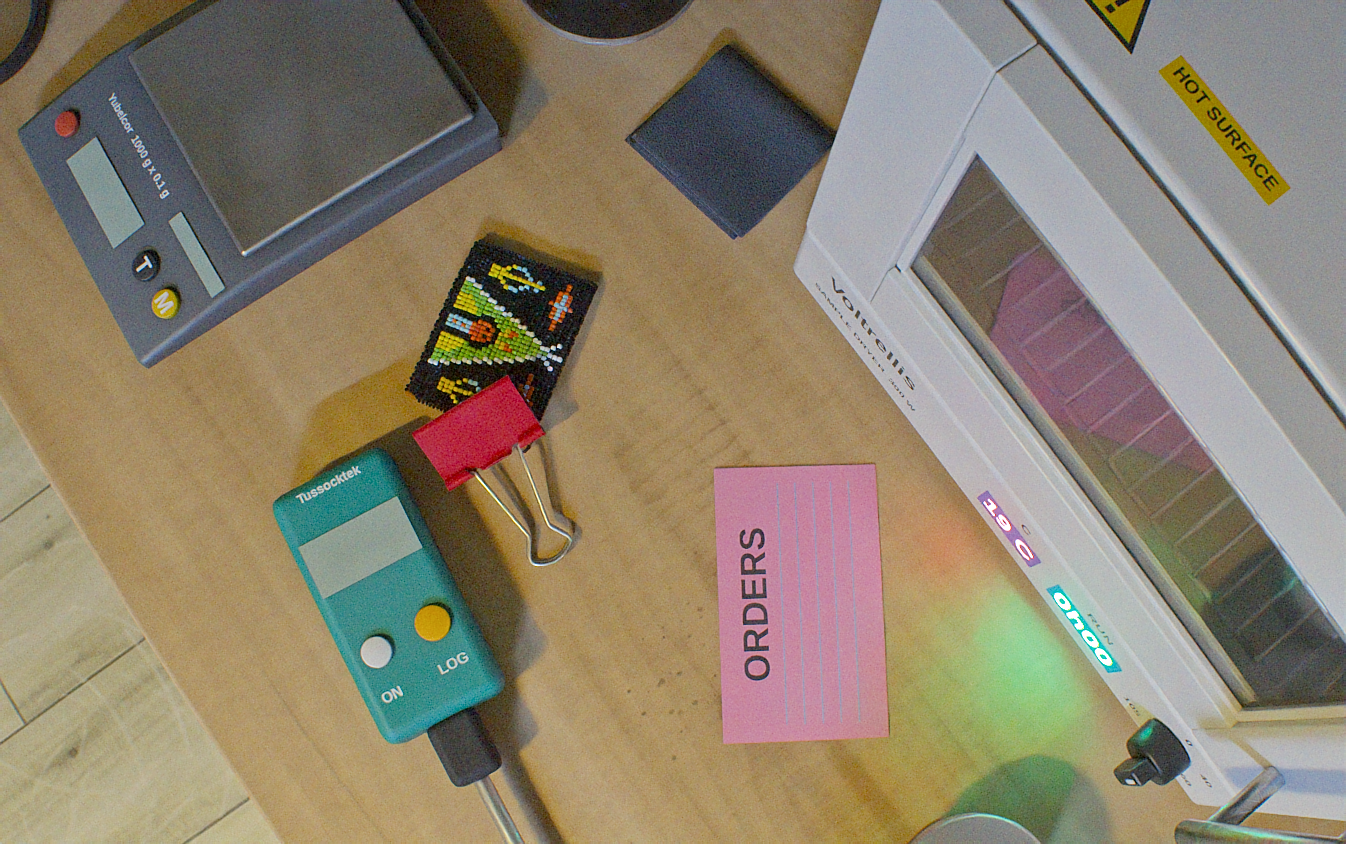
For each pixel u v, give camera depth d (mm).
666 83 713
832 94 714
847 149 527
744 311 690
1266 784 517
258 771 642
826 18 723
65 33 715
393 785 643
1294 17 400
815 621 660
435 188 689
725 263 695
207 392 677
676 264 694
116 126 675
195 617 656
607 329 687
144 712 1378
